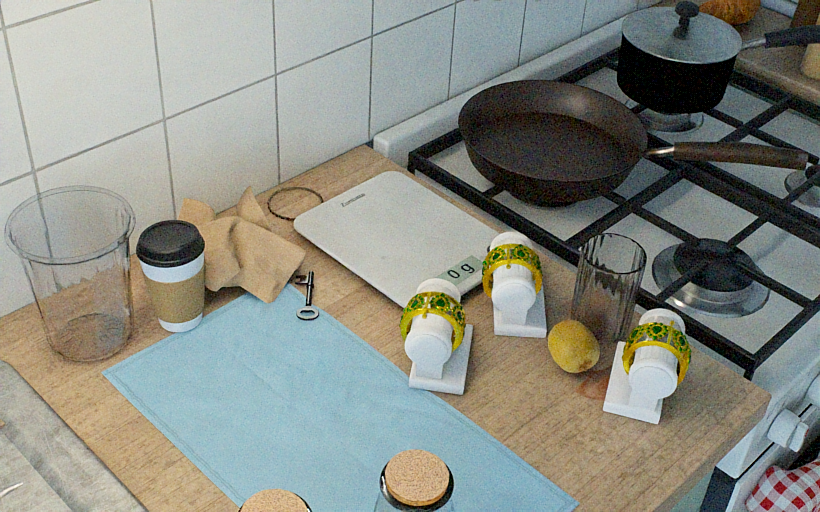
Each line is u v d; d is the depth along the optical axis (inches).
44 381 39.48
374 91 52.19
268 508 31.08
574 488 36.93
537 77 60.08
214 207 47.87
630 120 54.11
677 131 59.32
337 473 36.80
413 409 39.39
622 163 53.20
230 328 42.27
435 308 39.42
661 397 38.91
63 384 39.42
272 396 39.49
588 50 62.78
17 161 39.10
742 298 48.26
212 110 44.96
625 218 52.66
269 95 47.01
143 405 38.78
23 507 35.16
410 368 41.13
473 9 54.87
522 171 52.10
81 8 37.99
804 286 49.21
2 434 37.57
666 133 59.23
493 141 54.13
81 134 40.62
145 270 39.87
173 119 43.62
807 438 50.82
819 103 60.98
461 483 36.77
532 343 42.65
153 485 35.99
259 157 48.45
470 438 38.43
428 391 40.17
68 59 38.61
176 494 35.74
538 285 42.82
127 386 39.48
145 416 38.37
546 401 40.15
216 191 47.47
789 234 52.39
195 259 39.80
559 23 61.48
